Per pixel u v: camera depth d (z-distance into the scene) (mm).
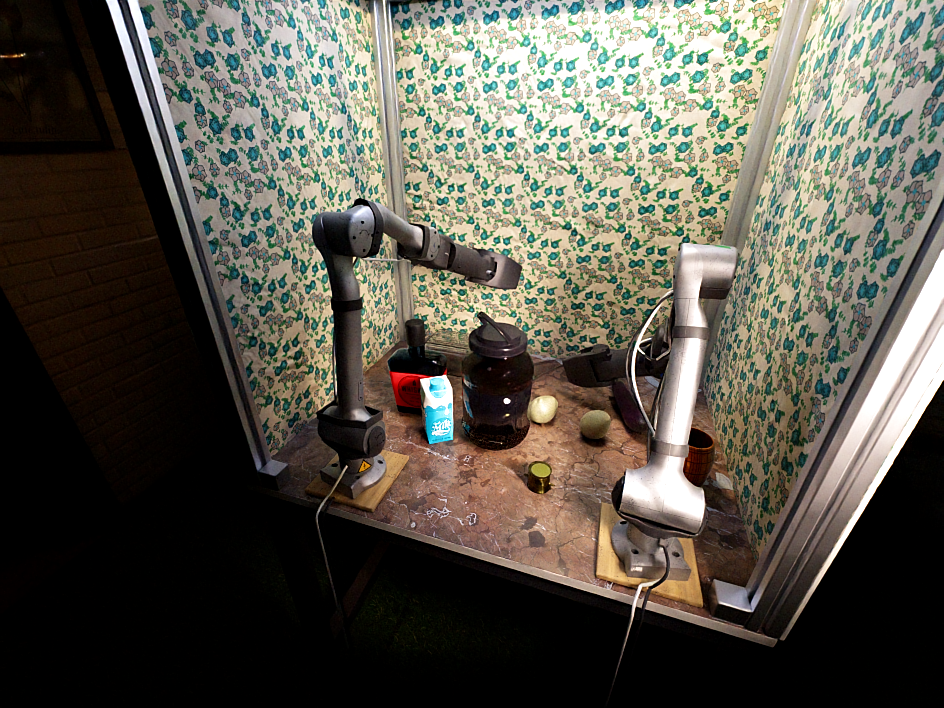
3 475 1979
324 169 893
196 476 1979
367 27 964
